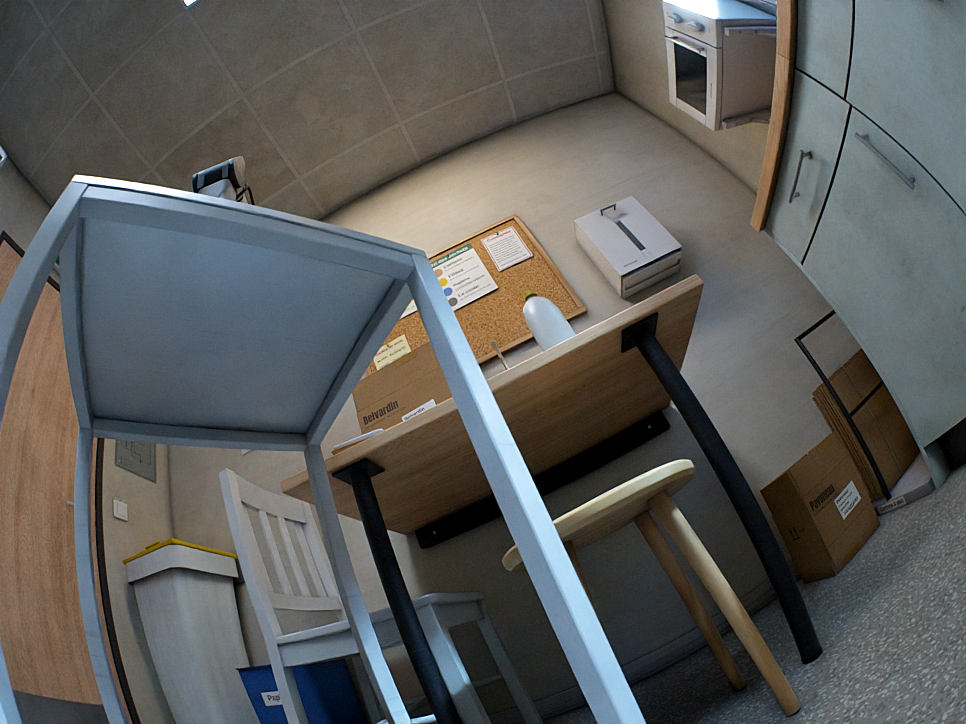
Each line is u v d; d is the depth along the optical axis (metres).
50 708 0.358
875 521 0.702
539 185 1.874
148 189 0.304
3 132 0.687
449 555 1.242
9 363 0.143
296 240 0.408
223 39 1.191
